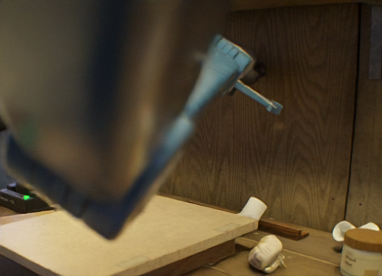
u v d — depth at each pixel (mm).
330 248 842
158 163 300
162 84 154
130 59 119
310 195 949
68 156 236
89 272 606
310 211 958
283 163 979
